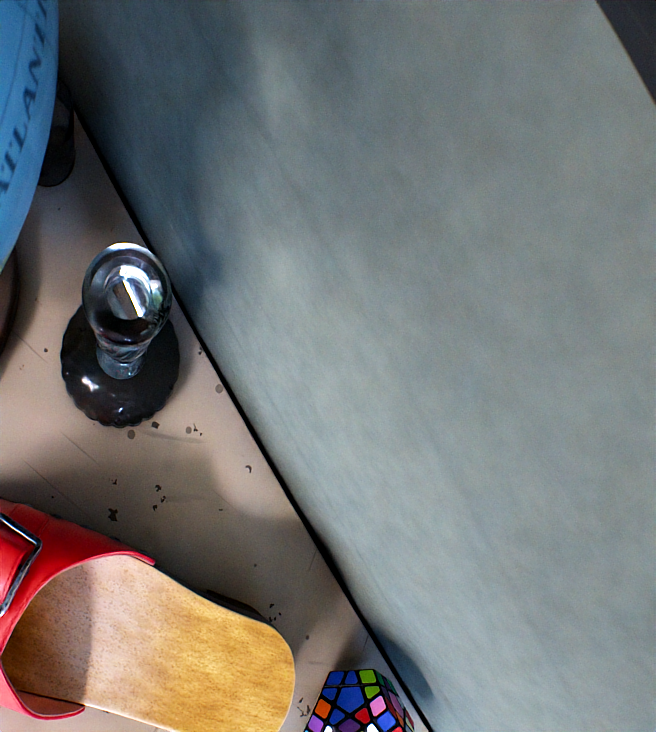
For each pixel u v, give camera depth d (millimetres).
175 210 317
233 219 261
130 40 259
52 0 151
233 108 214
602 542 159
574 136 109
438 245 160
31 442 327
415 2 124
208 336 378
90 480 338
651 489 135
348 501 313
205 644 297
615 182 107
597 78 99
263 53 181
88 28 297
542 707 240
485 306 156
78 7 294
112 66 294
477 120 128
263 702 299
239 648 302
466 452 197
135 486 349
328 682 341
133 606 297
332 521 352
